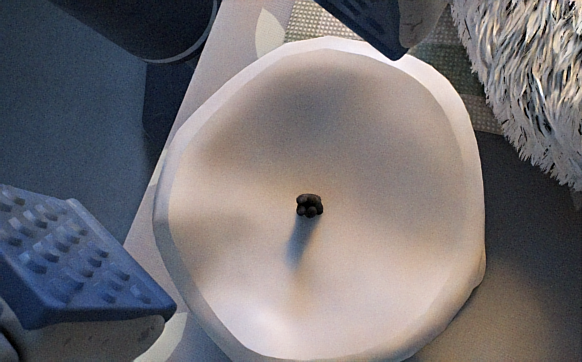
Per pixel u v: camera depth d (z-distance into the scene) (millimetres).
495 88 187
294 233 146
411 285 138
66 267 74
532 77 178
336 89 140
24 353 66
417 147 136
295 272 144
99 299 75
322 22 217
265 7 222
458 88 208
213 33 225
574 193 201
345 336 138
